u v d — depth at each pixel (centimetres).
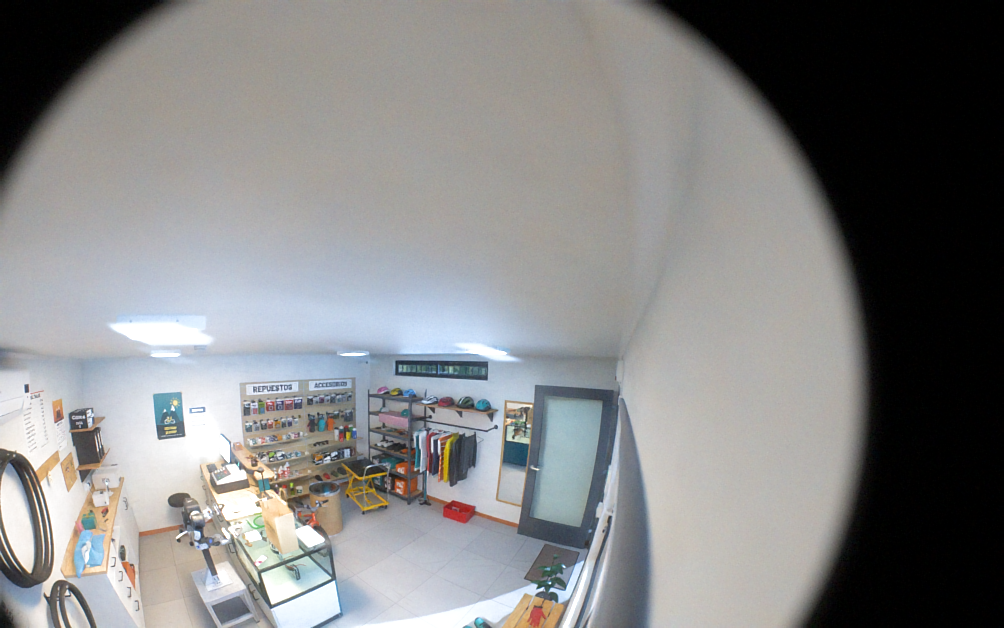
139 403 239.3
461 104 10.1
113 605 77.3
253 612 165.5
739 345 5.9
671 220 12.0
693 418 12.1
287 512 178.9
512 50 5.5
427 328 121.8
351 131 12.7
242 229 24.4
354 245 33.0
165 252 24.4
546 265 36.2
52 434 92.1
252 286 47.3
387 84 8.7
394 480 464.4
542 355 320.2
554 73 6.2
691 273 11.2
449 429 422.4
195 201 16.6
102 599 71.5
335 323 105.6
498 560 282.0
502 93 8.7
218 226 22.4
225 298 53.4
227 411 337.3
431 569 273.6
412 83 8.7
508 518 360.6
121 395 219.1
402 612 207.0
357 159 15.8
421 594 232.7
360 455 493.9
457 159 15.8
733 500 5.1
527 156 14.1
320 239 30.3
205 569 170.2
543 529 310.2
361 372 517.6
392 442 491.8
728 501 5.5
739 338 5.8
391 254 36.6
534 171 15.8
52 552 42.3
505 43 5.1
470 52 6.1
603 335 102.7
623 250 25.3
